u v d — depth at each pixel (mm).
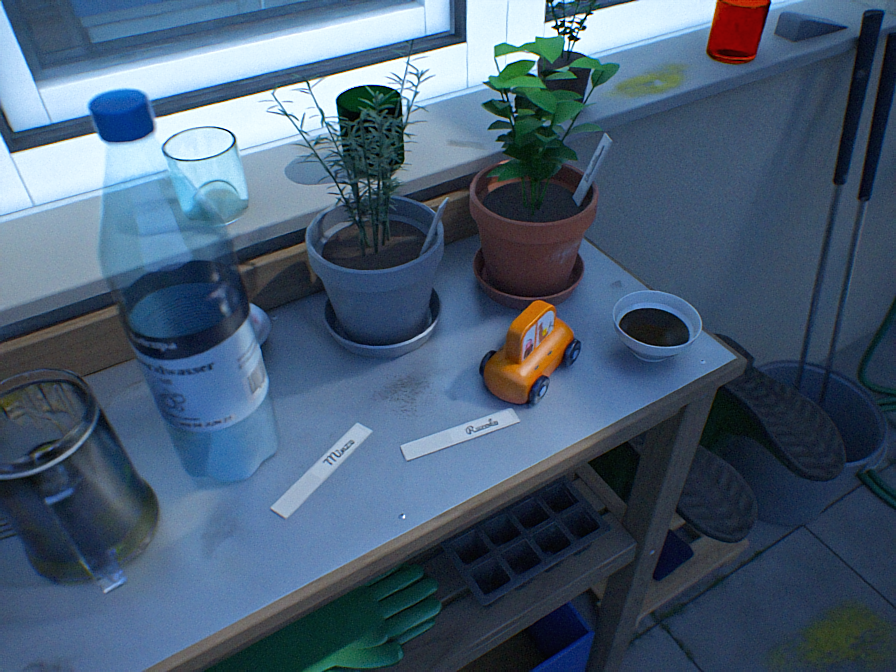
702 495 1012
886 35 1091
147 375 525
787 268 1443
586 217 696
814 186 1307
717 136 1067
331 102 850
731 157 1117
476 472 610
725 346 721
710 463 1045
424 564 898
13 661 498
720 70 972
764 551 1454
